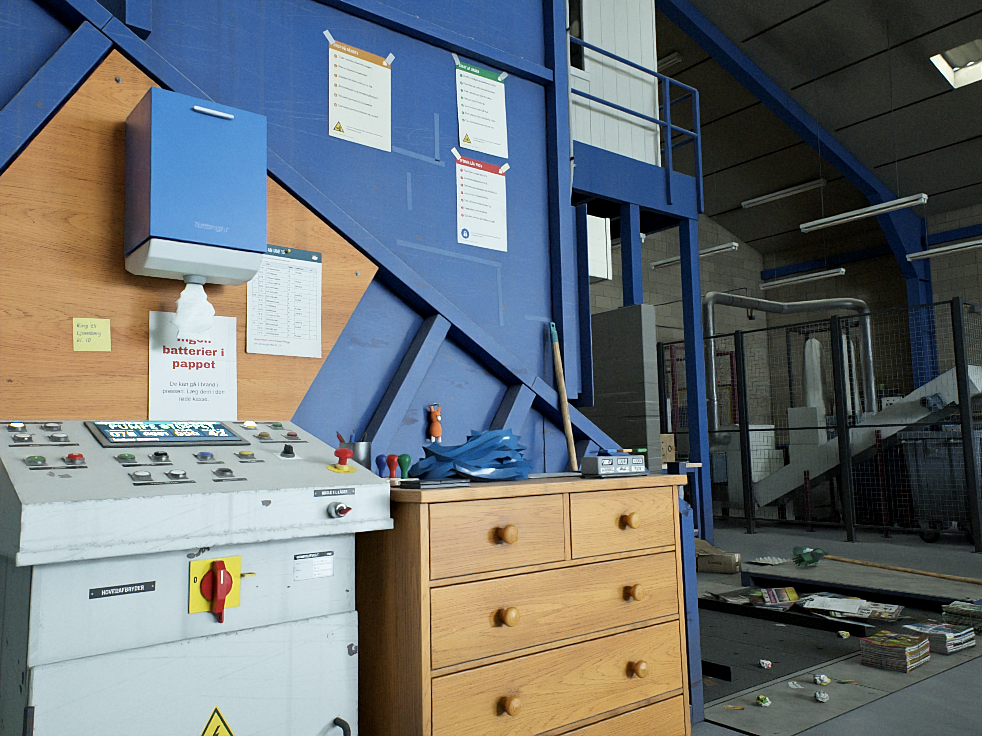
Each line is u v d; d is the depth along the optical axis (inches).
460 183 102.41
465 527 61.65
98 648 50.43
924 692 131.36
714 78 458.77
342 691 59.67
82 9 73.56
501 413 102.57
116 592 51.32
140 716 50.94
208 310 73.29
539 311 109.14
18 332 68.10
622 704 70.56
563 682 66.47
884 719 118.87
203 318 72.82
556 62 112.80
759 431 401.68
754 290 639.63
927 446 317.32
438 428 95.62
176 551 53.84
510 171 108.20
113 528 48.52
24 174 69.57
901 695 129.87
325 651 59.10
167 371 75.23
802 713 120.97
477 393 101.86
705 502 315.52
